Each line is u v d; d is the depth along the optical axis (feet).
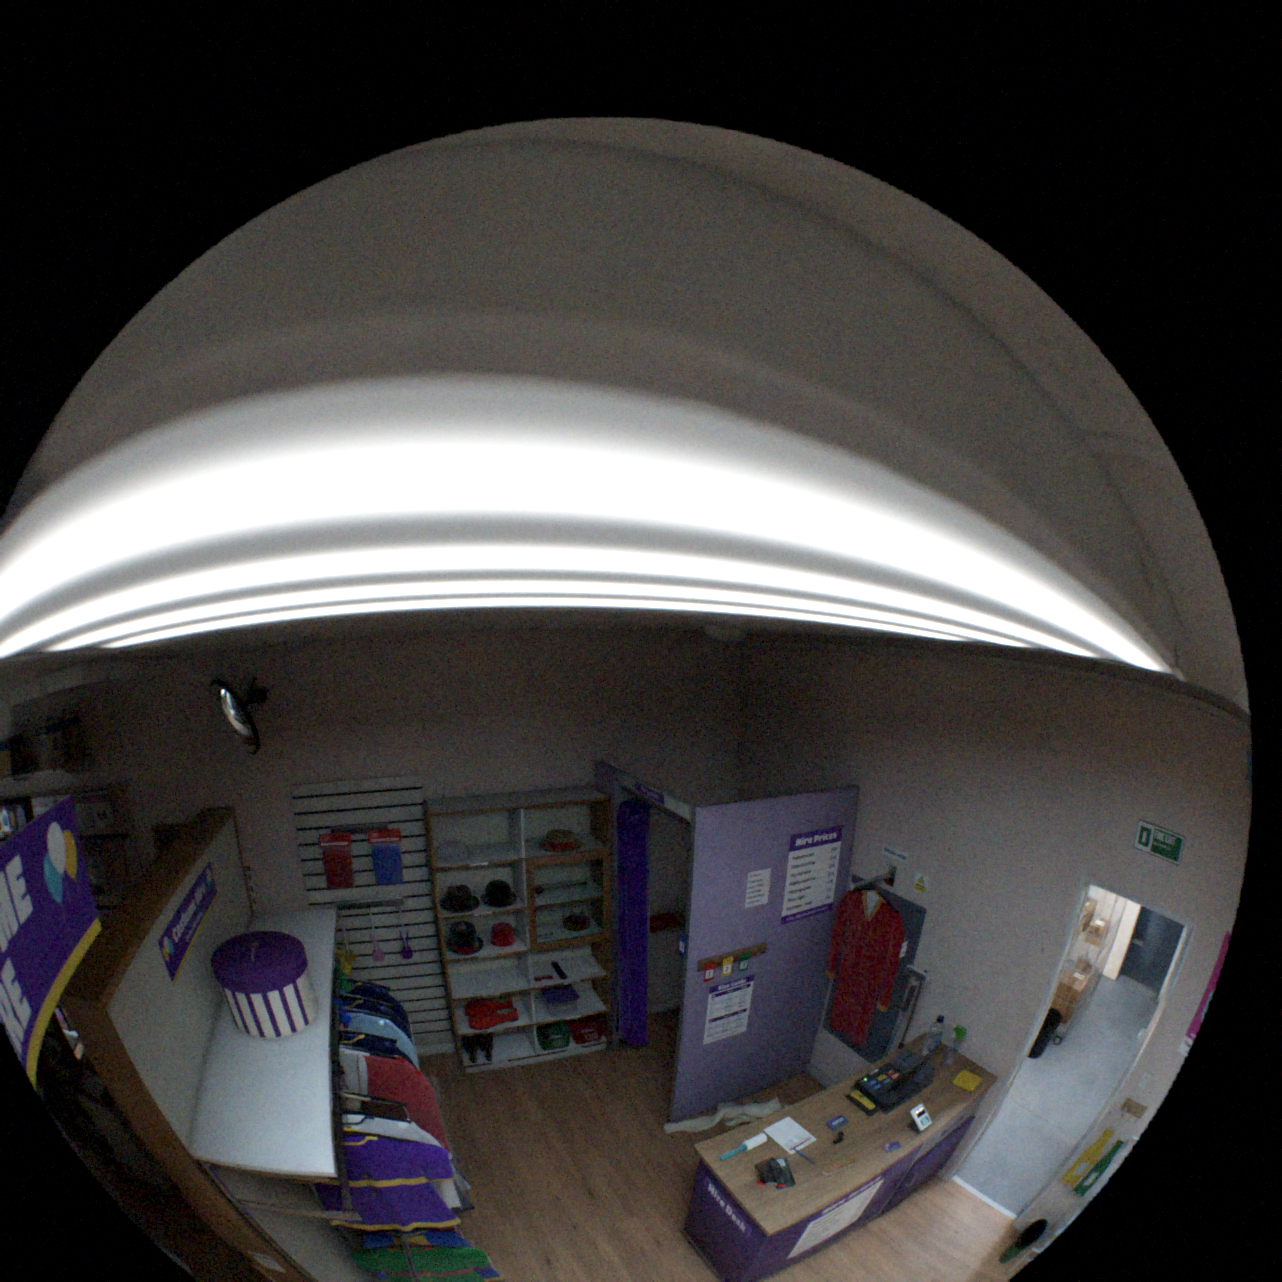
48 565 0.275
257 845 10.318
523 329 0.181
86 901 1.590
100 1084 4.724
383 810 11.175
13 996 0.587
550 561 0.970
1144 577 0.557
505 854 11.544
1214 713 2.644
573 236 0.165
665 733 13.183
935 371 0.258
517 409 0.297
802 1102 7.200
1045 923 6.123
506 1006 12.603
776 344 0.213
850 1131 6.329
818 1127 6.571
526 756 12.129
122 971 2.423
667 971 14.526
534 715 12.026
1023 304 0.179
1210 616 0.660
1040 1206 3.769
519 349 0.200
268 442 0.270
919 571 0.794
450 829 11.797
